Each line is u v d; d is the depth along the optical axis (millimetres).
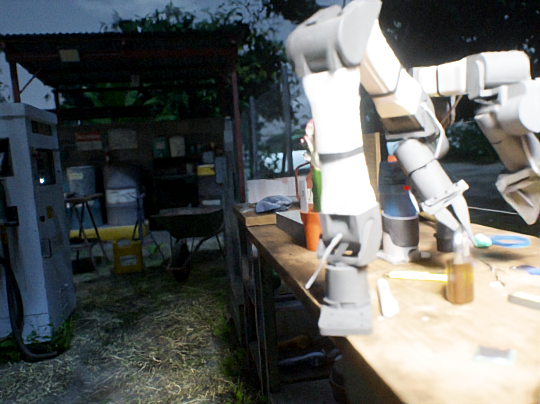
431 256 968
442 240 991
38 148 2872
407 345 541
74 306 3405
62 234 3255
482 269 843
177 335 2901
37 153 2751
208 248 5711
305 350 2220
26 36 5633
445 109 936
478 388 436
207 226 4418
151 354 2638
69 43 6038
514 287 727
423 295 719
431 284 773
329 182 648
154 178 7514
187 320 3164
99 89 7854
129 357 2617
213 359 2515
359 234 636
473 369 473
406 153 799
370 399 615
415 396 430
